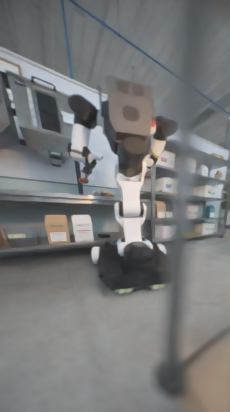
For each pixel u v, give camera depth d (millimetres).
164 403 294
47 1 1460
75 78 2289
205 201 2565
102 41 1796
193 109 123
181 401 216
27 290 734
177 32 115
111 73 2226
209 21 1616
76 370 357
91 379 337
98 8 1526
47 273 948
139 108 648
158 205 1663
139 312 569
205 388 239
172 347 204
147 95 642
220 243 1958
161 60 2039
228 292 717
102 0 1469
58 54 1964
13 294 697
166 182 1640
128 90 621
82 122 744
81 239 1142
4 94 852
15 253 1349
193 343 432
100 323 511
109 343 432
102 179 1605
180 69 118
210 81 2358
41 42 1827
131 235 906
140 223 964
